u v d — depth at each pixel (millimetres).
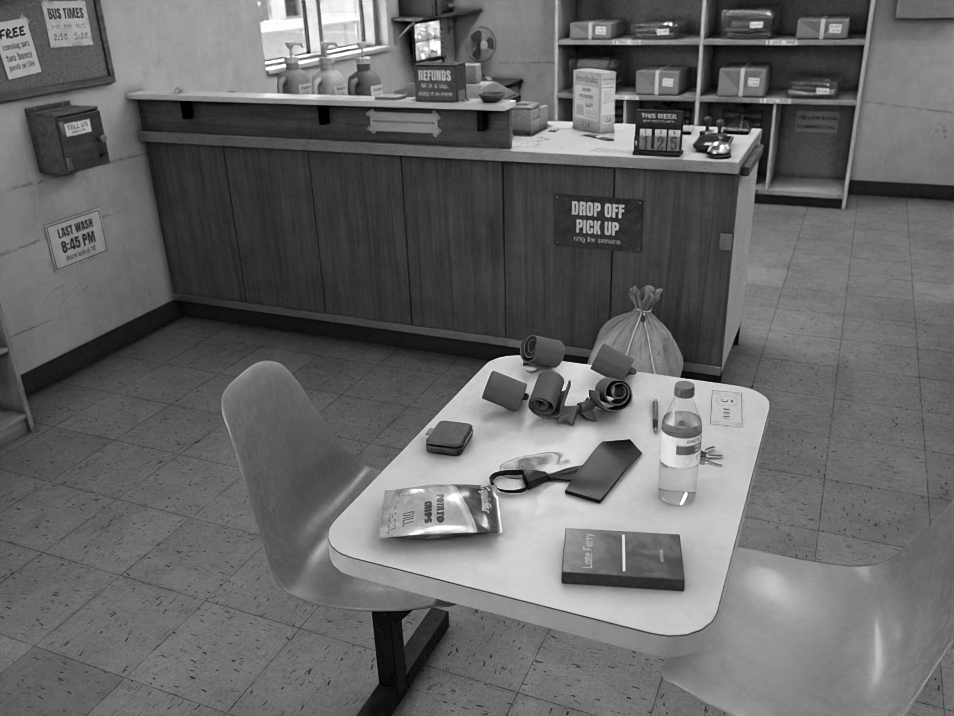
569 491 1485
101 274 3884
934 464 2908
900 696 1402
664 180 3139
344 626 2287
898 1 5515
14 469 3075
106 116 3791
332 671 2142
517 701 2036
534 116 3579
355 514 1457
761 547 2533
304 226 3843
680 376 3454
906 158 5925
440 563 1331
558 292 3481
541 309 3541
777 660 1532
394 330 3864
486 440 1668
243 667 2164
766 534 2588
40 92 3444
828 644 1573
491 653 2180
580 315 3483
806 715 1405
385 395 3508
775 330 3980
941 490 2767
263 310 4118
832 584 1691
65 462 3108
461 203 3496
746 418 1713
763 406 1756
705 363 3353
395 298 3802
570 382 1743
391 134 3498
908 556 1610
